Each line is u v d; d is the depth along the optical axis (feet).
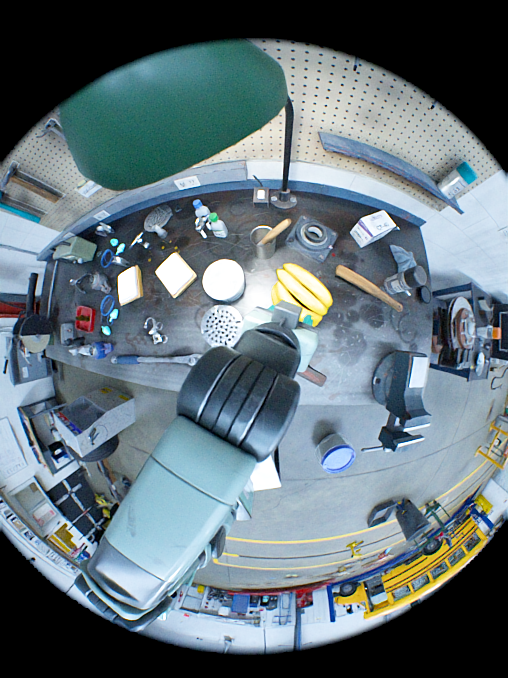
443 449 4.041
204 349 1.726
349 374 1.591
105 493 6.688
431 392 4.069
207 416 0.323
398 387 1.277
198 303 1.694
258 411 0.326
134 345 1.822
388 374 1.416
